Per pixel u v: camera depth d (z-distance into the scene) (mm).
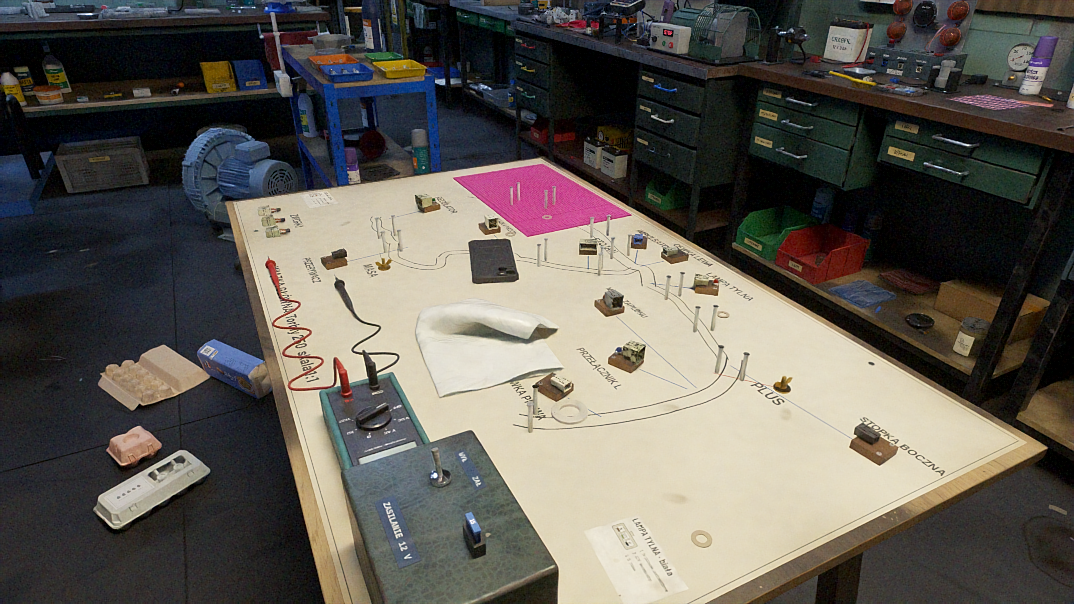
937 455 718
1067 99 1888
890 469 699
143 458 1855
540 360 860
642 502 655
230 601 1460
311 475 686
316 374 843
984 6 2153
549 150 3820
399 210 1348
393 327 945
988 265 2338
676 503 654
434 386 822
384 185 1483
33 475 1798
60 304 2618
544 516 639
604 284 1066
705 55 2603
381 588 449
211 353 2121
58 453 1873
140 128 4187
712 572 584
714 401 798
